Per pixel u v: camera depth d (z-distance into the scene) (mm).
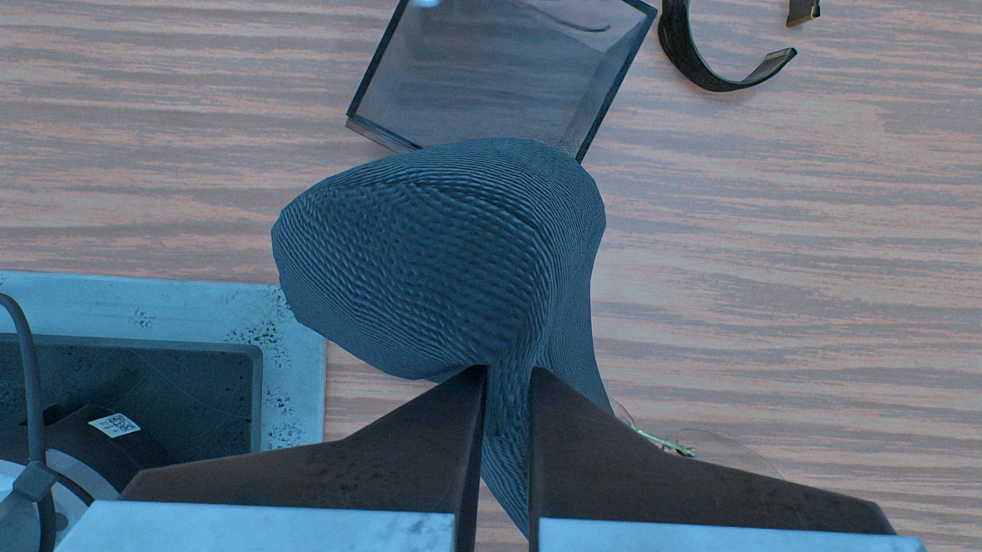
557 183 157
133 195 315
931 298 337
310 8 309
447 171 140
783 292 333
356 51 312
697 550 71
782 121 324
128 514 75
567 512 79
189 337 314
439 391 119
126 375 299
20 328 266
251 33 309
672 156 324
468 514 95
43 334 311
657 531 74
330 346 326
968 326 339
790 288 333
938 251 334
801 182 328
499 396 122
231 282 316
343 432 331
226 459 89
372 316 144
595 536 73
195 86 311
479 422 117
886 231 332
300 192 318
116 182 314
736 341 335
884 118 326
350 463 89
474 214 131
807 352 337
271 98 313
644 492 83
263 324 315
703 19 317
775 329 335
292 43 310
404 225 134
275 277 321
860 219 331
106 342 303
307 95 313
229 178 316
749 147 325
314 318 190
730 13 318
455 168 141
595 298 329
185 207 316
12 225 314
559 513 79
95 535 72
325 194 149
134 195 315
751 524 78
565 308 153
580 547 71
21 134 310
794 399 339
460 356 128
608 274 328
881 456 344
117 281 310
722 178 326
